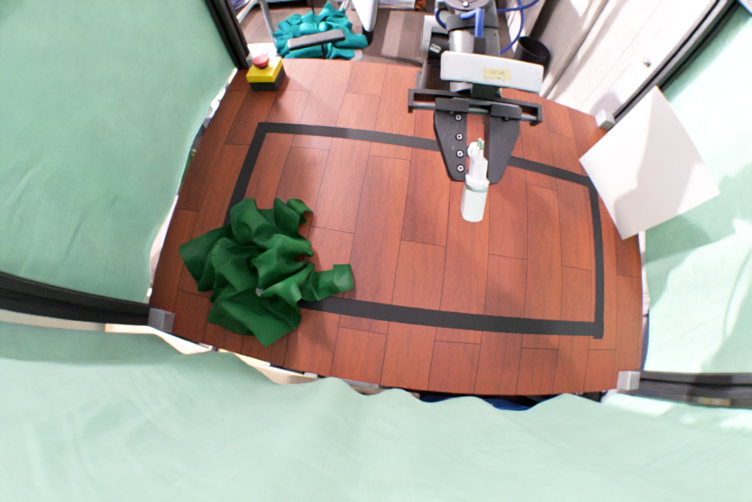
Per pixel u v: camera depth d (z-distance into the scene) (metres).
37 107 0.174
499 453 0.219
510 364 0.447
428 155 0.555
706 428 0.155
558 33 1.400
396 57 1.822
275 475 0.133
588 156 0.529
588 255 0.499
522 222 0.517
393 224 0.515
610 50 0.952
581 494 0.117
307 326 0.467
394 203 0.526
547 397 0.969
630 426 0.225
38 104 0.173
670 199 0.352
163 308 0.470
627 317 0.461
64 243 0.269
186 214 0.523
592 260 0.496
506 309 0.473
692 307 0.335
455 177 0.282
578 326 0.461
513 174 0.546
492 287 0.484
